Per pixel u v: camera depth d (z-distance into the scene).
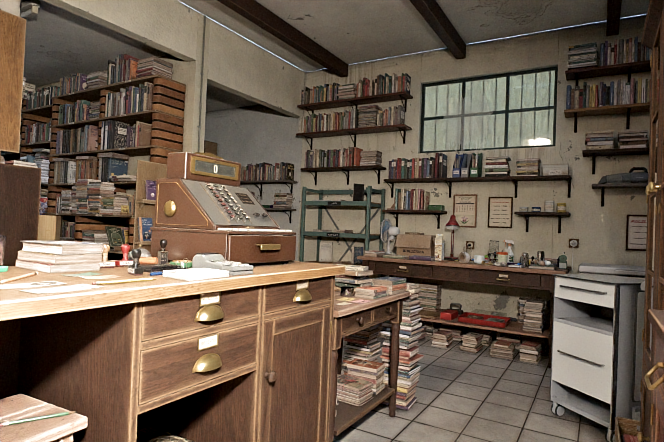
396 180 5.053
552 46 4.488
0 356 1.288
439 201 5.028
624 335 2.402
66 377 1.198
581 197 4.314
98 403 1.121
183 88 4.450
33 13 3.797
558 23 4.355
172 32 4.164
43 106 5.235
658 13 1.588
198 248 1.605
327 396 1.840
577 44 4.374
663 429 1.001
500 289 4.664
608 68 4.041
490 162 4.580
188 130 4.437
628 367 2.412
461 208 4.889
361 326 2.231
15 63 3.192
